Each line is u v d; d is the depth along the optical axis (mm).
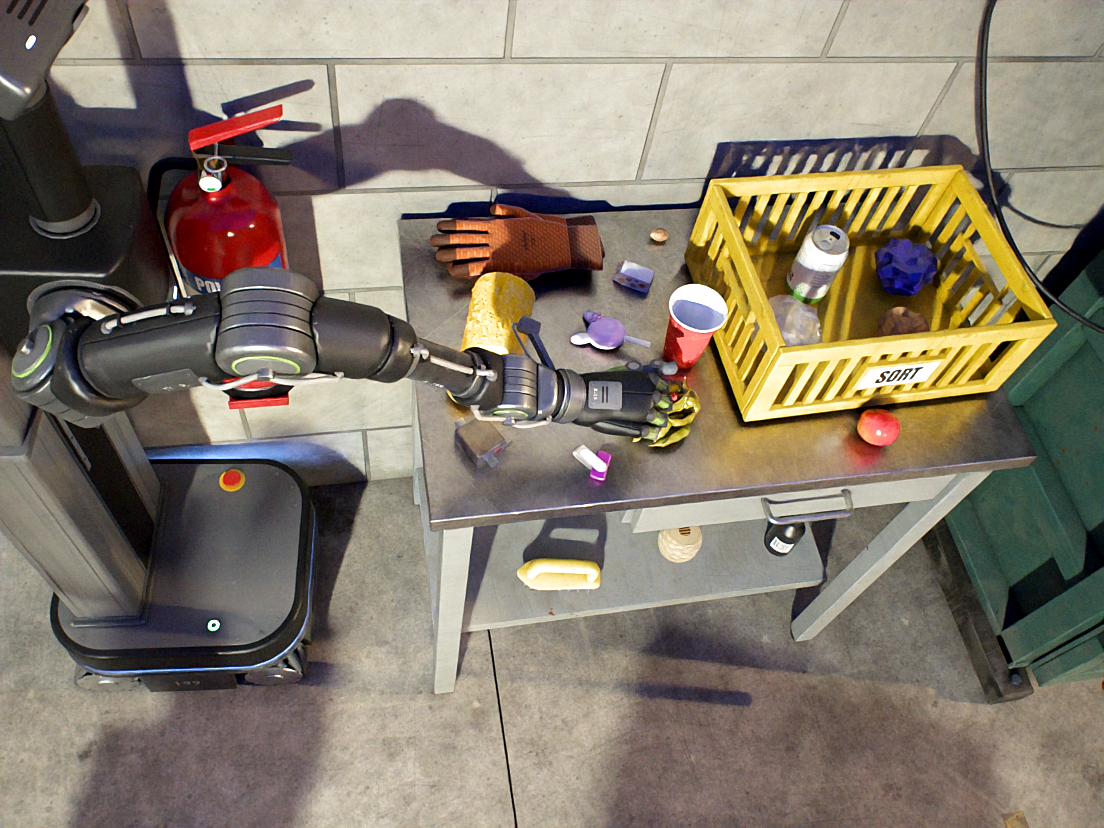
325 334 867
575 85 1269
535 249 1338
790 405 1267
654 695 1928
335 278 1510
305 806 1727
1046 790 1933
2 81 711
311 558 1819
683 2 1189
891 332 1322
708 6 1201
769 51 1280
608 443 1232
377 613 1942
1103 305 1694
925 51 1331
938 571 2158
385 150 1304
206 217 1161
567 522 1904
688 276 1412
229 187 1171
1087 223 1763
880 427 1246
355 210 1391
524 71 1234
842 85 1357
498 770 1807
